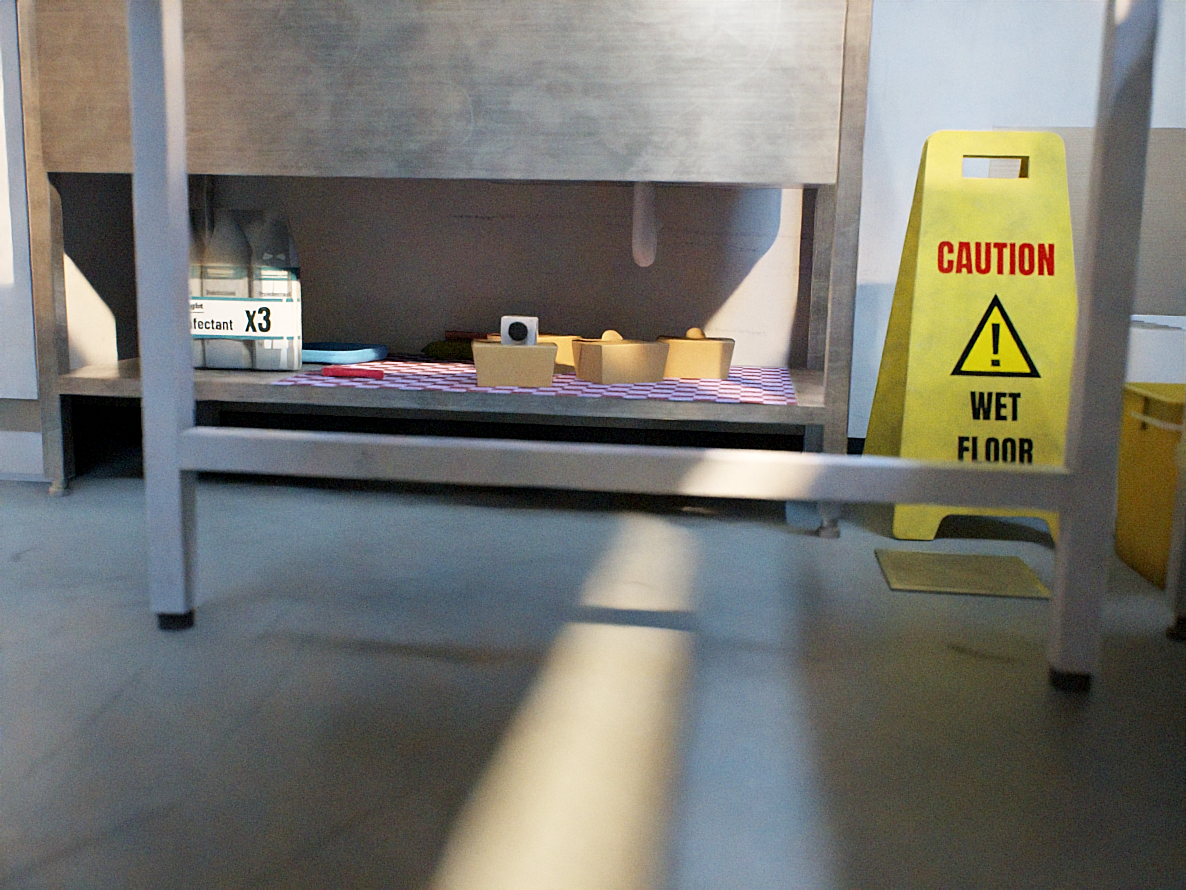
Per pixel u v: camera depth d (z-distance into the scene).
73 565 1.529
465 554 1.626
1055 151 1.805
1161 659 1.264
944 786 0.951
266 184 2.403
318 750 0.992
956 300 1.789
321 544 1.662
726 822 0.883
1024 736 1.054
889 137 2.227
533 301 2.368
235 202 2.418
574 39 1.677
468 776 0.950
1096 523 1.134
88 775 0.937
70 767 0.950
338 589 1.450
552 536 1.737
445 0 1.692
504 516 1.857
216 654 1.215
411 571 1.536
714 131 1.671
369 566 1.555
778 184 2.003
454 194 2.355
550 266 2.352
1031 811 0.912
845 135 1.664
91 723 1.036
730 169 1.677
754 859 0.831
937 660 1.245
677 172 1.687
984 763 0.996
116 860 0.810
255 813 0.881
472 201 2.352
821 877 0.809
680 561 1.615
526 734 1.034
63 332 1.893
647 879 0.801
